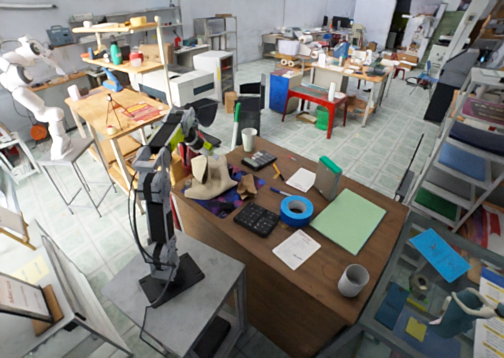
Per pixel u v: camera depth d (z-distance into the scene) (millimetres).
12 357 701
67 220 2085
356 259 803
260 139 1414
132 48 3993
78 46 3295
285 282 823
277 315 1047
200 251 907
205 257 887
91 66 3603
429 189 1313
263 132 3301
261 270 904
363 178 2551
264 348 1328
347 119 3667
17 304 684
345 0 8715
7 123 3022
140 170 583
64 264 1331
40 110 1493
